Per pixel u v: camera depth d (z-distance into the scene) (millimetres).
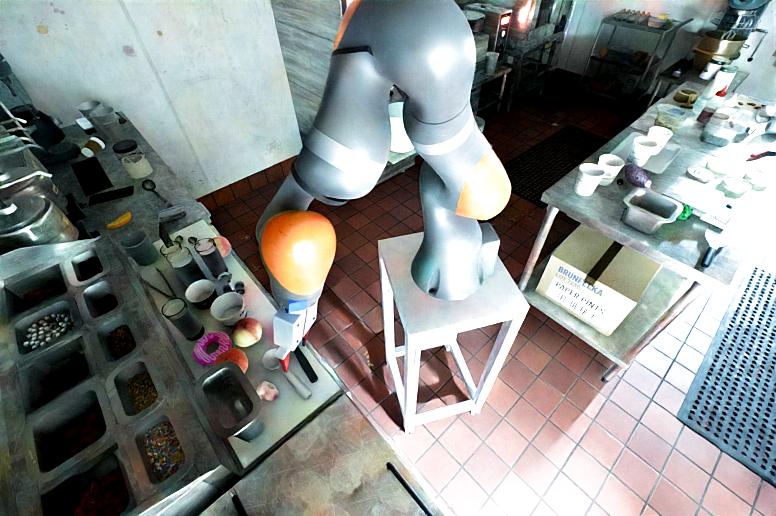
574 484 1534
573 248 1771
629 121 3855
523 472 1569
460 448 1642
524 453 1622
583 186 1452
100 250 1141
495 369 1374
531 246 2547
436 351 1991
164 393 813
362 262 2463
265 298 1135
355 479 766
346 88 525
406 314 1041
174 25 2083
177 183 1581
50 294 1054
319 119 535
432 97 522
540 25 3739
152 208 1460
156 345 904
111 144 1835
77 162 1702
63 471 708
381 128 539
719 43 2982
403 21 453
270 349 977
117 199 1506
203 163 2637
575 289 1746
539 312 2157
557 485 1532
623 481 1538
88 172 1643
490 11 3312
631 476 1551
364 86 535
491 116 3963
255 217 2811
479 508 1480
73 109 1976
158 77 2163
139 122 2221
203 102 2413
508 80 4250
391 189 3040
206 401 760
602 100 4233
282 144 3013
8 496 663
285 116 2892
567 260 1715
